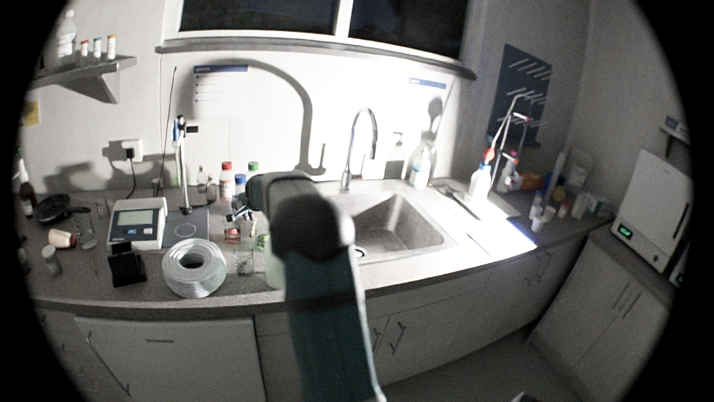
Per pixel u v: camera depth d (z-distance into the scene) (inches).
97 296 20.99
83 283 21.48
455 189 56.87
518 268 45.66
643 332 33.33
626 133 56.16
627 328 37.60
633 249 44.14
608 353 40.65
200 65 37.55
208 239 32.28
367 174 56.39
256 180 21.36
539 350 62.38
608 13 52.03
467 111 57.97
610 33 53.83
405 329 37.22
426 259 36.47
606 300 44.41
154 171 41.66
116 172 38.79
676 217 32.13
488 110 59.82
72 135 32.53
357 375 12.23
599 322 45.07
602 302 45.33
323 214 13.13
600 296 46.10
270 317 30.12
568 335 52.59
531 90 61.34
